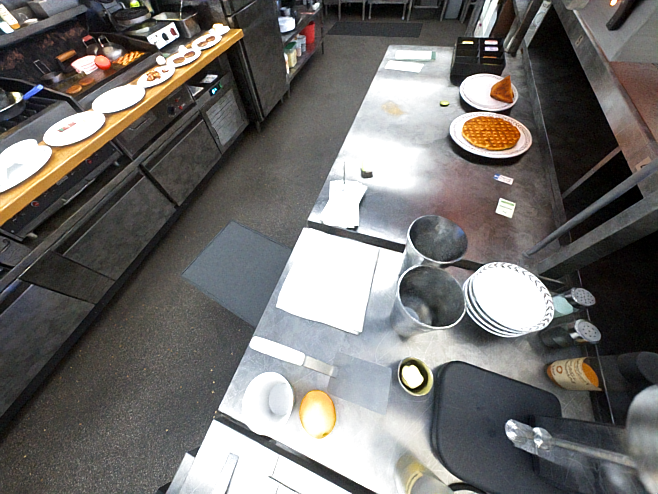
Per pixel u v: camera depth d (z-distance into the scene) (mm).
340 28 3917
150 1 1624
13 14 1193
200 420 1165
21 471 1115
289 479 389
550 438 261
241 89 2069
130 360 1346
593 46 673
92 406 1237
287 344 502
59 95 1114
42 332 1173
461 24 3595
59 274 1181
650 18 238
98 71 1327
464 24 3586
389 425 416
